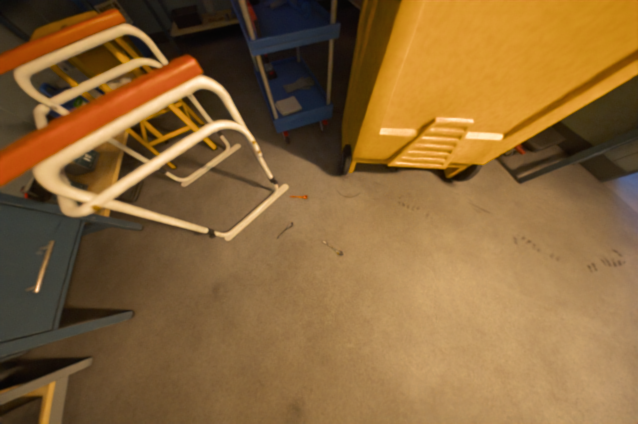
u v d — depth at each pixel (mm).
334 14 586
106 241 865
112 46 567
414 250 800
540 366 604
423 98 494
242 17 723
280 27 661
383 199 919
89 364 638
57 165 256
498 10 306
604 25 303
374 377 611
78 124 243
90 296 753
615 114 818
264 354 650
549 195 900
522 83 426
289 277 766
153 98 291
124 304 736
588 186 917
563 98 449
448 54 383
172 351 660
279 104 968
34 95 434
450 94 475
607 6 280
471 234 823
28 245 488
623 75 365
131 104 274
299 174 1007
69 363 646
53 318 494
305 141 1119
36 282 465
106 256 831
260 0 812
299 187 968
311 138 1129
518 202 888
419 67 416
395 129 616
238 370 630
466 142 628
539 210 865
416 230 841
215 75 1510
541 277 731
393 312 696
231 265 796
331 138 1123
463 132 579
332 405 582
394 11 330
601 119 863
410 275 754
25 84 413
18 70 393
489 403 569
